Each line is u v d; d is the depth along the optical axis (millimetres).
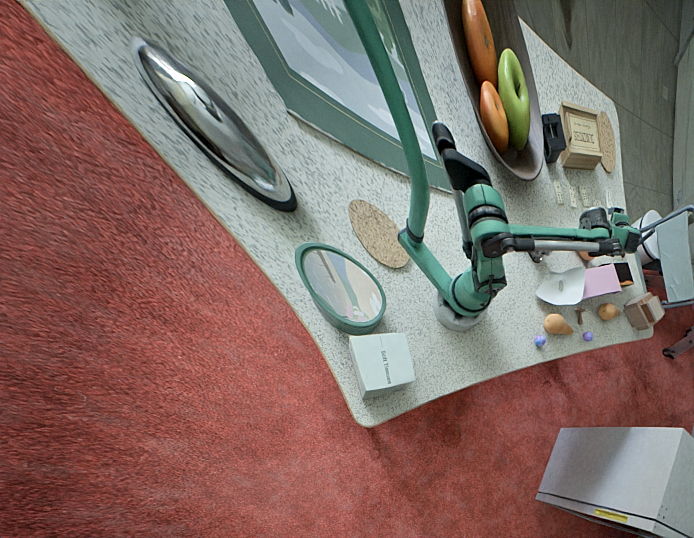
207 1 509
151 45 463
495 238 390
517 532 1877
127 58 478
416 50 628
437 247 670
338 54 566
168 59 465
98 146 864
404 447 1376
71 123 854
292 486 1082
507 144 701
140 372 885
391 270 621
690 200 1968
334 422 1142
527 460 1833
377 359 553
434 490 1516
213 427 946
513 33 687
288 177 533
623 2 1683
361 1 383
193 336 913
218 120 474
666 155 2067
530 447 1830
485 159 709
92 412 868
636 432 1476
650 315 1065
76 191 852
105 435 878
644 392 2364
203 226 917
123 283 871
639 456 1424
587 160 861
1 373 830
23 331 833
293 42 541
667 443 1332
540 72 775
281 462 1047
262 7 529
